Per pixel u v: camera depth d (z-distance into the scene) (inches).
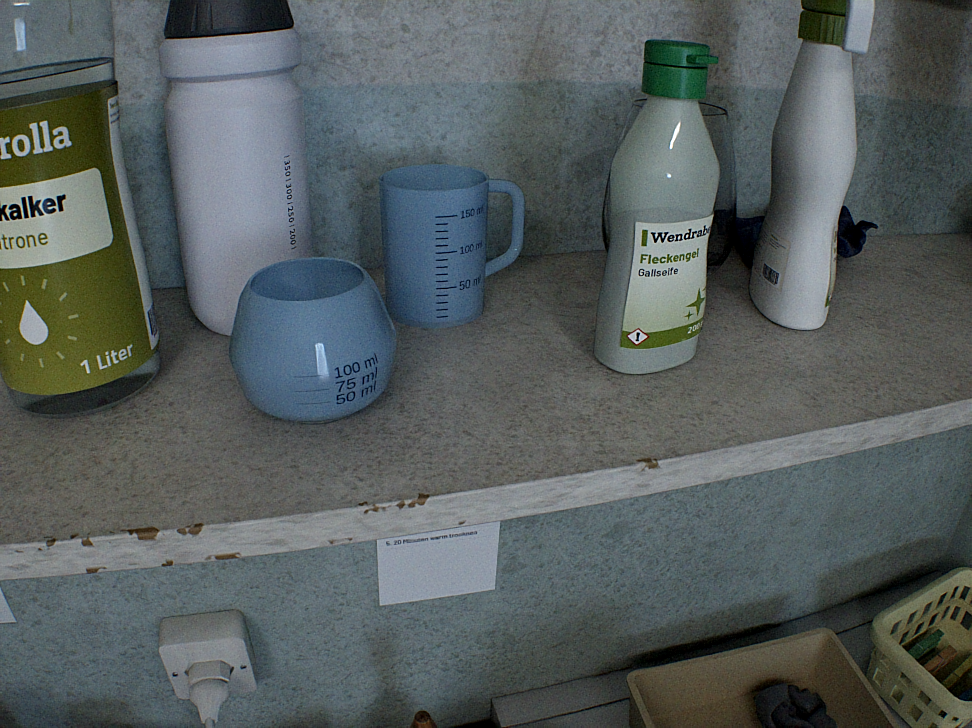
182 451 12.19
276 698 26.40
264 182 14.40
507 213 20.17
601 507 26.07
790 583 31.64
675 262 13.94
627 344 14.47
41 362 12.13
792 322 16.75
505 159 19.46
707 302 18.22
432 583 25.53
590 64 18.85
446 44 17.69
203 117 13.48
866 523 31.33
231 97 13.49
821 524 30.29
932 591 29.64
